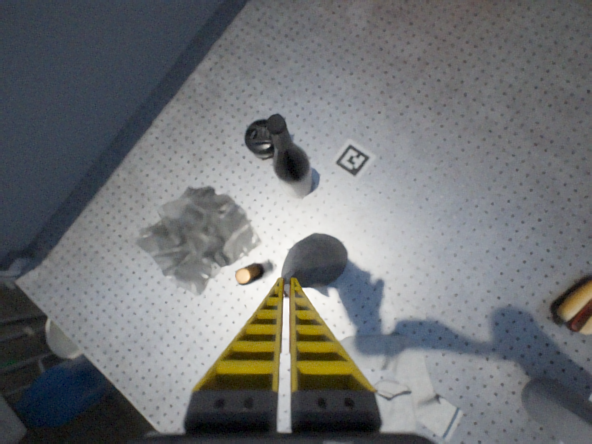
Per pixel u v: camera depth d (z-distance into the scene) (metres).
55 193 0.691
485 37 0.640
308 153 0.656
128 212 0.695
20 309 1.133
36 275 0.703
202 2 0.703
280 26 0.715
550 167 0.582
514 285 0.559
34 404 0.692
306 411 0.109
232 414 0.106
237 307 0.625
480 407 0.536
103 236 0.694
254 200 0.660
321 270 0.309
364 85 0.662
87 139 0.674
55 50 0.520
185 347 0.627
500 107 0.613
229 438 0.093
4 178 0.580
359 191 0.627
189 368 0.619
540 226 0.568
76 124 0.631
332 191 0.635
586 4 0.895
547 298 0.548
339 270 0.482
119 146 0.726
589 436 0.398
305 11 0.712
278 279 0.188
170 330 0.637
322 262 0.298
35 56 0.502
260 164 0.667
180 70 0.735
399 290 0.585
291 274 0.198
